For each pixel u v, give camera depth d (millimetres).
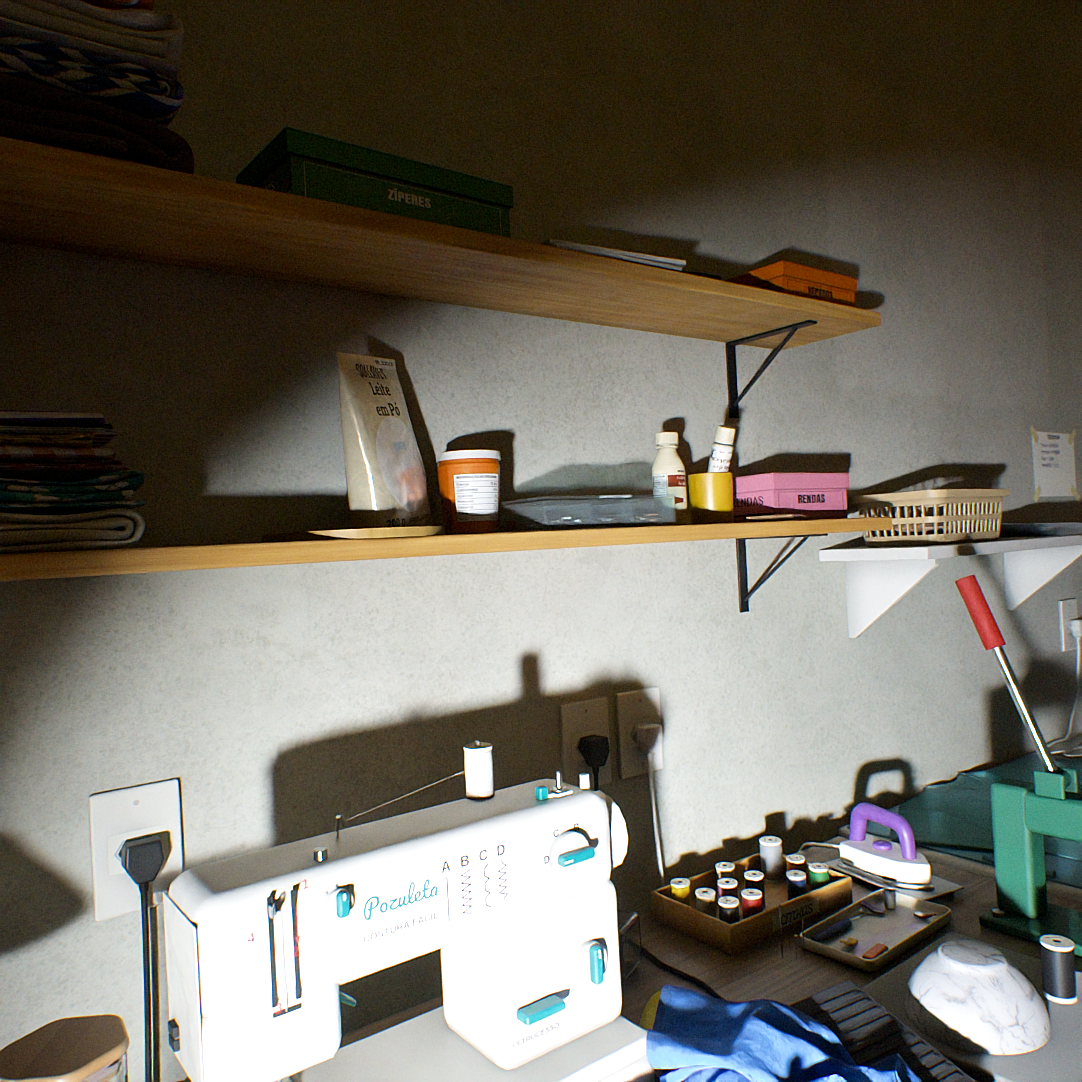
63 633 834
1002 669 1114
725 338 1372
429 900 667
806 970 1018
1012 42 2030
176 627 895
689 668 1335
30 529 669
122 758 862
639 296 1107
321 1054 614
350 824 1001
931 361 1775
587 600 1220
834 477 1331
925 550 1376
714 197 1403
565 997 738
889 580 1508
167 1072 877
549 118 1207
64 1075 523
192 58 922
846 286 1346
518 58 1178
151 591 882
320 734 983
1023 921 1083
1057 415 2106
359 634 1015
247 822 932
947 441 1802
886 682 1644
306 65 998
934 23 1825
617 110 1283
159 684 884
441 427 1089
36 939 813
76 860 835
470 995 736
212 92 934
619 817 806
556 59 1217
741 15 1456
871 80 1679
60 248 834
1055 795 1056
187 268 913
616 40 1286
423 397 1075
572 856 727
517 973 710
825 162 1583
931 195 1796
